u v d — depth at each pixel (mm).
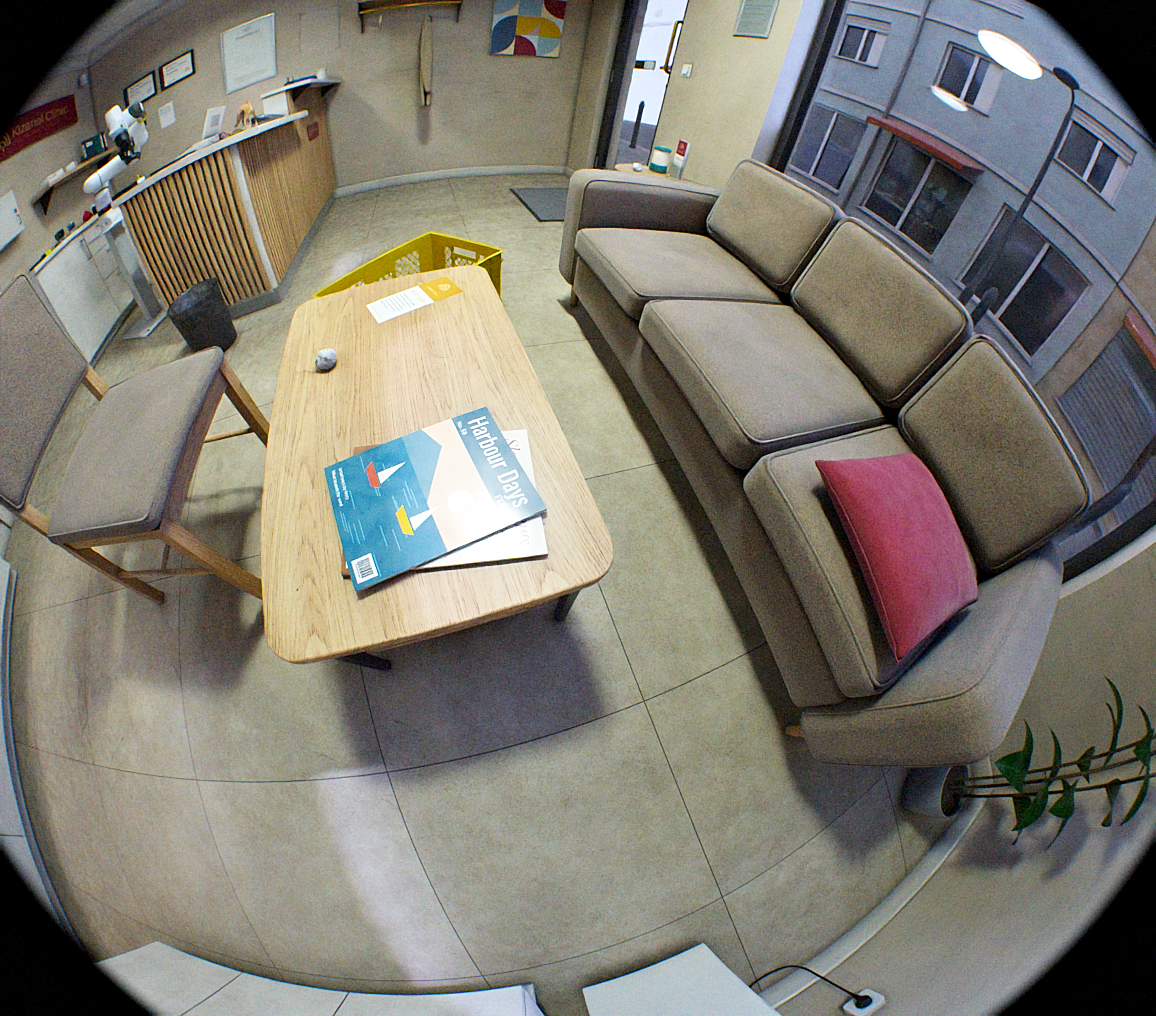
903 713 390
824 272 812
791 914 468
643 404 1251
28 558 467
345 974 267
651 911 503
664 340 824
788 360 786
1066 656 403
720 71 967
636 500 1056
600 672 810
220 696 603
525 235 1872
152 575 533
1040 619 332
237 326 1274
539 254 1748
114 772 332
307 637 392
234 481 903
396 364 644
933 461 656
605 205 1053
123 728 428
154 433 422
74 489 320
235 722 583
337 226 1875
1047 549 437
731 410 698
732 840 609
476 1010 228
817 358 817
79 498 319
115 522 339
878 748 425
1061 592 474
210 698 590
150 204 579
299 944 286
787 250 902
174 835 331
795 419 693
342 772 598
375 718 681
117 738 400
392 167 2232
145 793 357
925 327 606
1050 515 382
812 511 586
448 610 443
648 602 910
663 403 958
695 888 538
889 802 632
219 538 807
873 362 752
